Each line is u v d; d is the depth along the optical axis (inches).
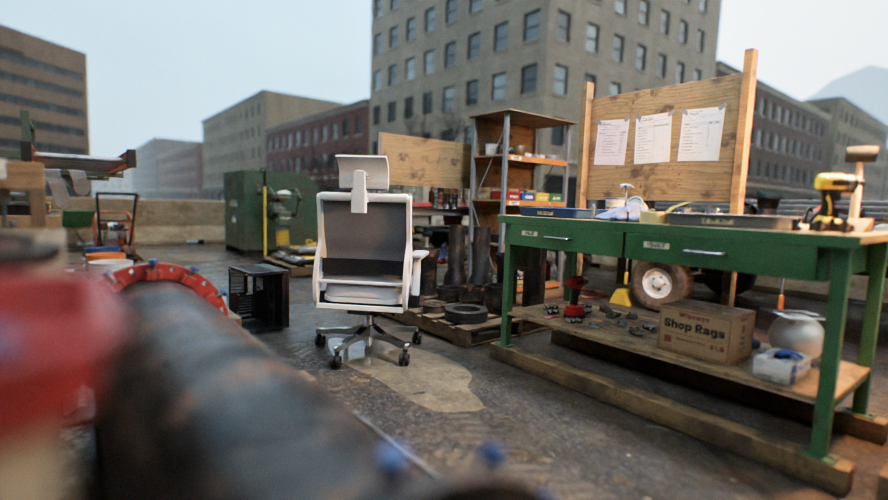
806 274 62.64
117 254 171.35
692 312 79.58
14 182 58.97
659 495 60.33
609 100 117.53
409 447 70.13
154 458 29.58
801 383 68.83
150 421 33.58
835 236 60.20
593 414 83.23
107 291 13.81
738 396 91.22
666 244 77.16
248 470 24.67
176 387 35.99
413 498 17.81
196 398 33.42
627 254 82.65
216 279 203.88
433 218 308.65
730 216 70.90
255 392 32.96
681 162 104.41
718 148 98.37
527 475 63.78
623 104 114.64
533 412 83.27
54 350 8.83
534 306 115.20
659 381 100.13
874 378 106.15
